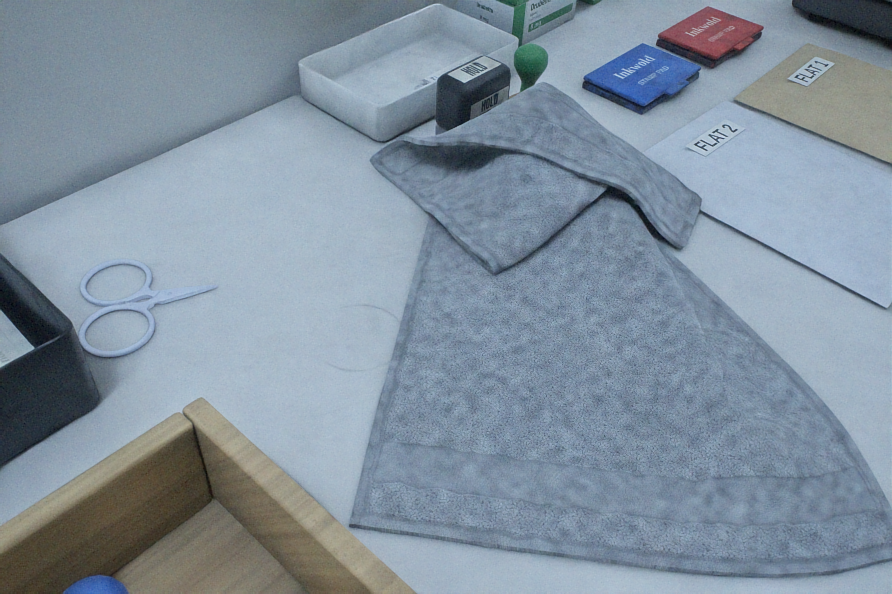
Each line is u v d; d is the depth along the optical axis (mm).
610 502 500
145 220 684
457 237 659
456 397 555
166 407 545
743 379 577
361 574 374
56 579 411
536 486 506
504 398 556
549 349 590
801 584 472
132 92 710
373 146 776
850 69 892
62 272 634
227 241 669
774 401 564
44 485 498
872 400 574
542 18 940
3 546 377
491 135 676
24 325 585
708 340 603
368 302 624
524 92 697
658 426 543
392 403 549
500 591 461
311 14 813
